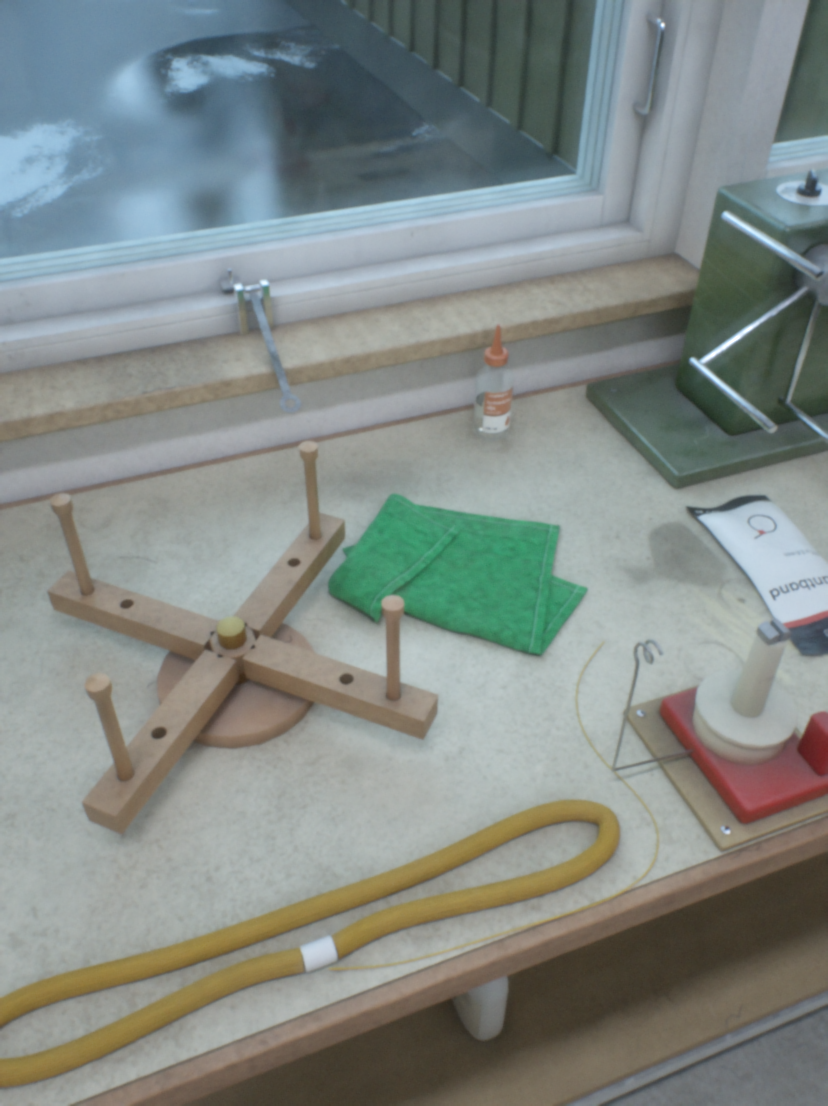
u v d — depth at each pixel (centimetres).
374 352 115.4
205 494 114.4
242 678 89.8
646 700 91.4
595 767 85.7
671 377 129.9
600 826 80.0
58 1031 68.9
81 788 83.9
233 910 75.6
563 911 75.6
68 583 93.9
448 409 128.1
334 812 82.1
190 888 76.9
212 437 118.6
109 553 106.5
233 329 118.4
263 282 115.2
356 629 98.1
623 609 100.4
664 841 80.2
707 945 149.9
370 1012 70.4
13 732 88.3
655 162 125.5
